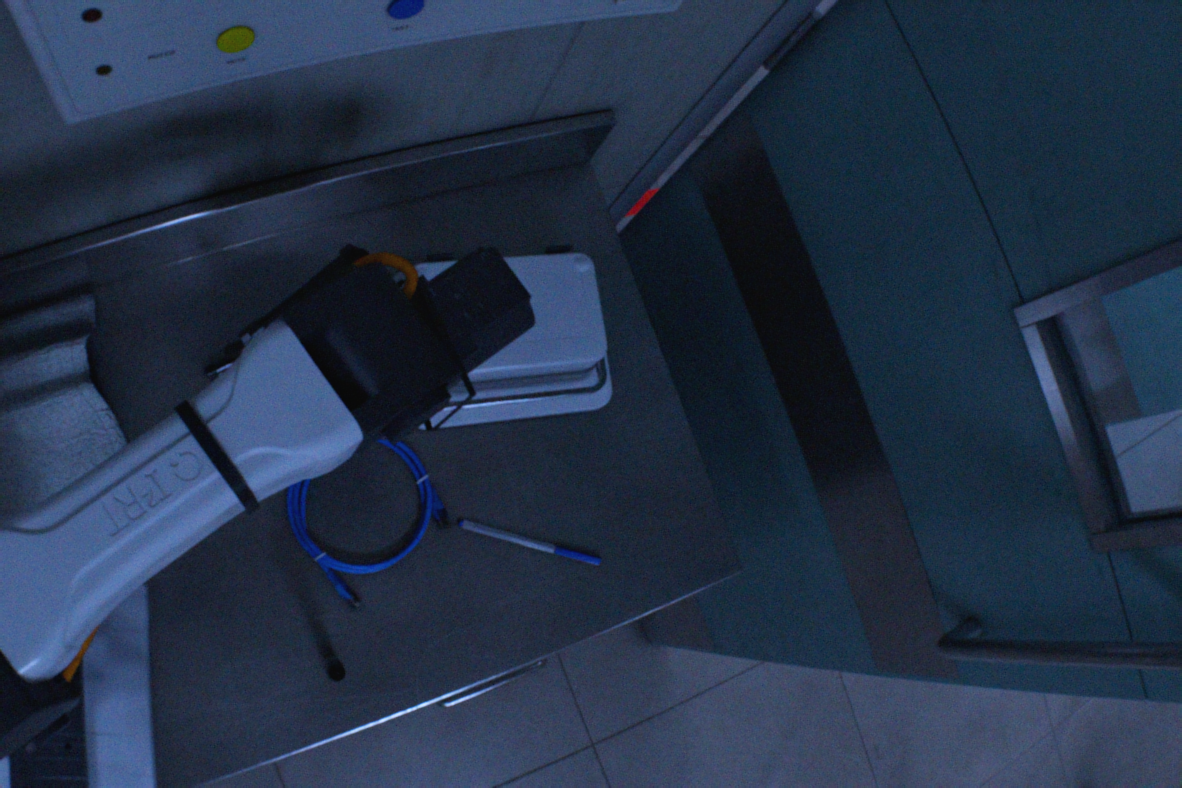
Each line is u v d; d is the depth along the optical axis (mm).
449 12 474
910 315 787
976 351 723
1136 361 1908
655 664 1716
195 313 754
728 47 791
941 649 788
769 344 1018
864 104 751
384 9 445
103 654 651
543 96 766
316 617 739
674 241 1149
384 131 717
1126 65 502
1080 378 658
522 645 796
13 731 260
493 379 811
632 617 838
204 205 689
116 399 713
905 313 793
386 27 464
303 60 462
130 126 538
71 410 679
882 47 705
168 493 315
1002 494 740
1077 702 2086
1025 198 623
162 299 745
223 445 329
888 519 905
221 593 714
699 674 1743
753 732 1756
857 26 723
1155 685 618
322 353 370
